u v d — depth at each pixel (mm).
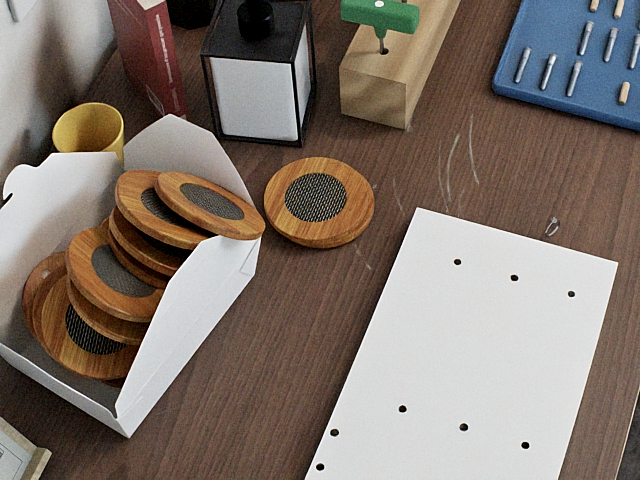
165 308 868
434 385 955
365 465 915
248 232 912
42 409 977
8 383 994
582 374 952
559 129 1134
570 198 1083
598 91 1158
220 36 1065
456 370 962
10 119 1106
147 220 882
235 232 902
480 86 1174
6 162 1122
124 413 901
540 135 1131
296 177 1091
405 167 1115
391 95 1109
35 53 1116
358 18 1071
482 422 932
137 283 898
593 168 1103
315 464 918
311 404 969
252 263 1015
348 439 930
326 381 981
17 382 995
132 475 937
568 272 1014
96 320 875
